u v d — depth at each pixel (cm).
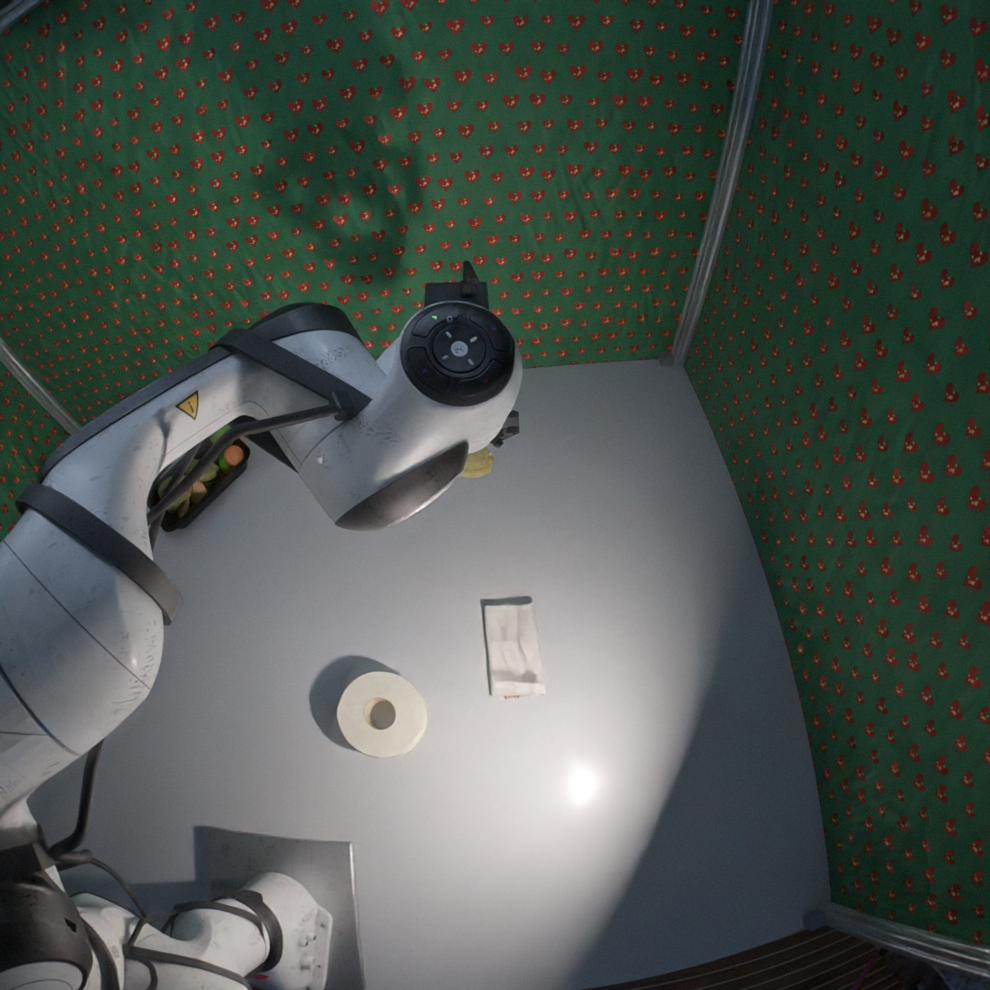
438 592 82.9
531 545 86.4
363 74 52.2
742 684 69.8
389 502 30.5
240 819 62.4
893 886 35.2
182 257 73.1
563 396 104.5
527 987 47.0
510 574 83.8
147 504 91.0
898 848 36.9
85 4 29.2
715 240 78.5
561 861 58.2
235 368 27.4
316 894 55.0
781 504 72.8
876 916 36.0
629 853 57.8
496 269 85.9
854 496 53.5
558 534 87.2
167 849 58.3
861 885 41.6
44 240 60.3
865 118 34.5
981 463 31.6
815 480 62.5
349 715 68.9
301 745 69.5
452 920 53.9
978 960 15.4
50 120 42.4
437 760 67.8
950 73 20.2
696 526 85.9
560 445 97.6
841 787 52.3
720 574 80.5
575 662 74.8
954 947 20.2
